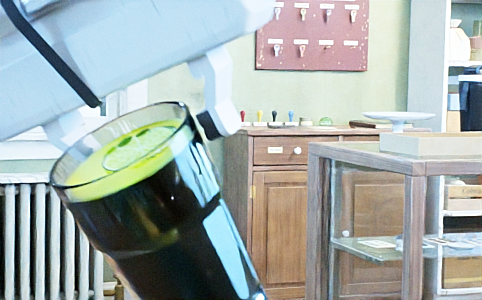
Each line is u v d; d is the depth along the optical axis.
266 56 4.781
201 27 0.522
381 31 4.987
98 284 4.396
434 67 4.805
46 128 0.600
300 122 4.810
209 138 0.558
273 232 4.513
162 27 0.532
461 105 2.852
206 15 0.519
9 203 4.244
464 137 2.572
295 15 4.813
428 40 4.854
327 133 4.545
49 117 0.587
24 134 4.421
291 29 4.812
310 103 4.895
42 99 0.583
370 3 4.955
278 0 4.778
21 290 4.298
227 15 0.514
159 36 0.535
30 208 4.494
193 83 4.693
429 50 4.846
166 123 0.580
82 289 4.378
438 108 4.774
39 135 4.430
